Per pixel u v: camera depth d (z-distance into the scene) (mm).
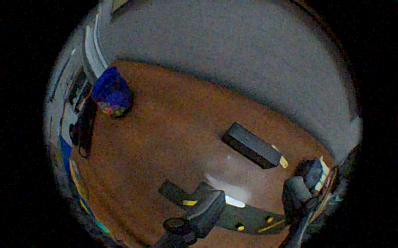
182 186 225
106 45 345
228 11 130
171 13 167
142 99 310
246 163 239
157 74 344
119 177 228
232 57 234
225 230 177
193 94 307
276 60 178
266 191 209
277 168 228
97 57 850
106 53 427
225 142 258
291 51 135
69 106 710
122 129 278
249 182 222
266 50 173
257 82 258
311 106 197
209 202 55
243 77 269
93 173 221
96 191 194
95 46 617
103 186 210
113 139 267
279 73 199
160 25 211
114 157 248
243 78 272
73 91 890
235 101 296
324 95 136
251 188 217
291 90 212
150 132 272
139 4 110
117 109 241
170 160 247
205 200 57
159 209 202
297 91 201
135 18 181
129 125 281
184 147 257
